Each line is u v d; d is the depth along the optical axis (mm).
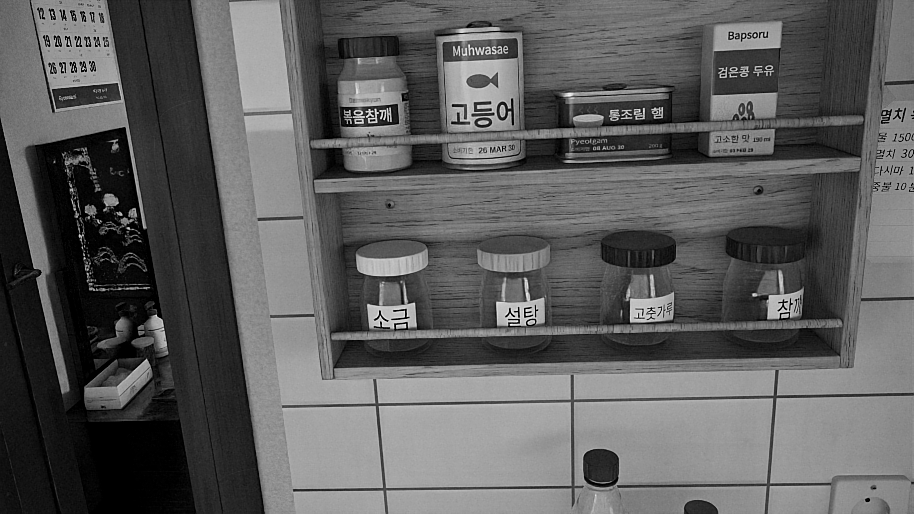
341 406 752
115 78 2601
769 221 671
